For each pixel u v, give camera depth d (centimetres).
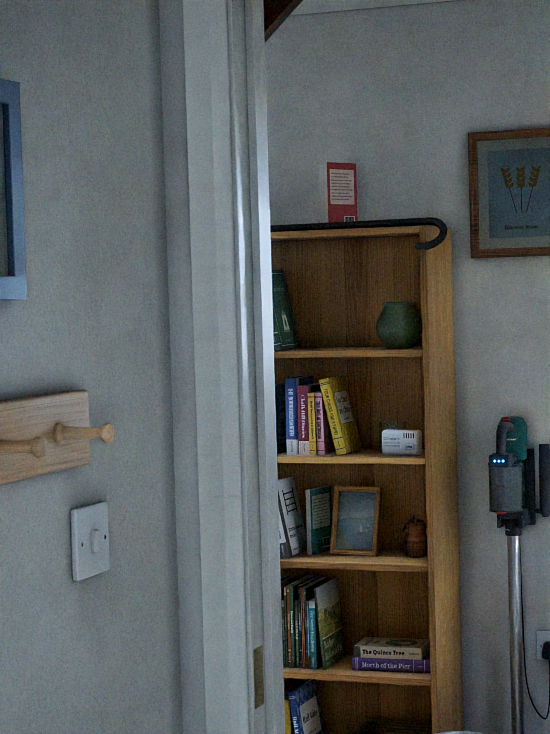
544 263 487.7
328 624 499.5
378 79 502.0
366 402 505.7
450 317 493.1
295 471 515.0
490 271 493.4
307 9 507.9
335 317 507.6
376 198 504.4
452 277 495.5
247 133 229.7
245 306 228.5
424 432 499.9
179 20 227.9
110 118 215.0
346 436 490.9
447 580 487.4
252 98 229.5
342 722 514.3
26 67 195.2
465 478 499.7
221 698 229.6
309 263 509.5
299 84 510.8
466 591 501.6
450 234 493.9
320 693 516.3
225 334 226.7
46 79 199.6
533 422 491.5
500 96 489.4
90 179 209.7
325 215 494.0
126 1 219.6
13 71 192.4
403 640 497.0
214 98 225.1
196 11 225.1
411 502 502.5
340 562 485.6
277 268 513.2
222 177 225.7
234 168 226.2
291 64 511.4
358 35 503.4
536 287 488.9
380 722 506.5
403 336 483.0
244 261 228.3
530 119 486.7
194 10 225.2
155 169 227.3
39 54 198.1
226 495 227.8
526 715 497.3
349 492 500.5
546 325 488.5
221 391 227.0
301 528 507.7
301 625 495.4
